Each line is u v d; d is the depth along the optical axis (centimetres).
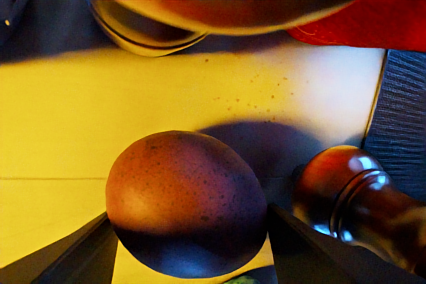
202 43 11.0
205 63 11.4
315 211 11.2
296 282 7.8
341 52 13.4
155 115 11.6
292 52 12.5
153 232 7.4
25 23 8.6
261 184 14.9
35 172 10.8
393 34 6.8
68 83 10.0
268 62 12.3
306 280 7.1
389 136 16.7
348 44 9.4
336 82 14.0
